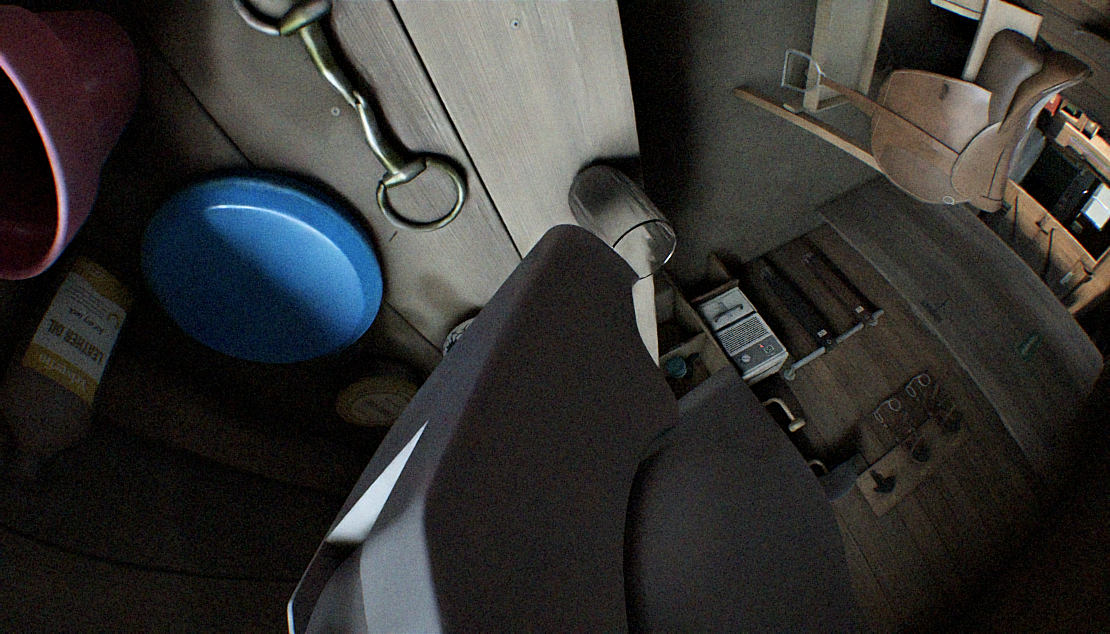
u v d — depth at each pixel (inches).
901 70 25.73
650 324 23.32
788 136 62.11
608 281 2.22
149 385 9.89
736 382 3.70
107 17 3.22
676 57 43.93
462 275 14.60
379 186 10.13
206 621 7.83
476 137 10.53
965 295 59.73
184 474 10.49
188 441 10.85
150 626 5.59
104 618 4.12
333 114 8.25
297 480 16.17
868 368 68.44
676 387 78.24
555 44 9.13
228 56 5.89
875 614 42.81
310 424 18.35
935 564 43.17
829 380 69.92
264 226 8.73
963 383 58.82
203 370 12.37
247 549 11.70
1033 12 12.16
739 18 41.24
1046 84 12.97
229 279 9.34
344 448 21.32
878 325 72.76
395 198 11.00
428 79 8.72
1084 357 40.13
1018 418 43.10
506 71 9.29
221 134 7.12
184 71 5.49
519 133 10.95
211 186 7.38
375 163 9.86
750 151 62.12
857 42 35.62
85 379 5.36
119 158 5.74
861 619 43.28
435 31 7.78
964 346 54.72
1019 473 43.82
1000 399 46.57
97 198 5.91
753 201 73.68
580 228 3.08
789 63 37.17
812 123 41.60
